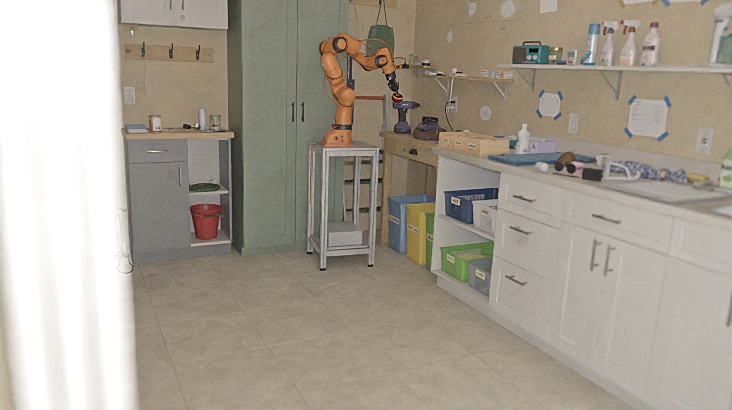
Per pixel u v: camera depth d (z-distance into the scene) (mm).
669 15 2797
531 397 2544
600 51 3027
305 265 4110
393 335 3083
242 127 3977
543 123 3596
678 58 2771
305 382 2592
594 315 2560
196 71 4154
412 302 3531
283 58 3983
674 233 2187
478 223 3366
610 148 3136
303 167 4219
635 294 2371
